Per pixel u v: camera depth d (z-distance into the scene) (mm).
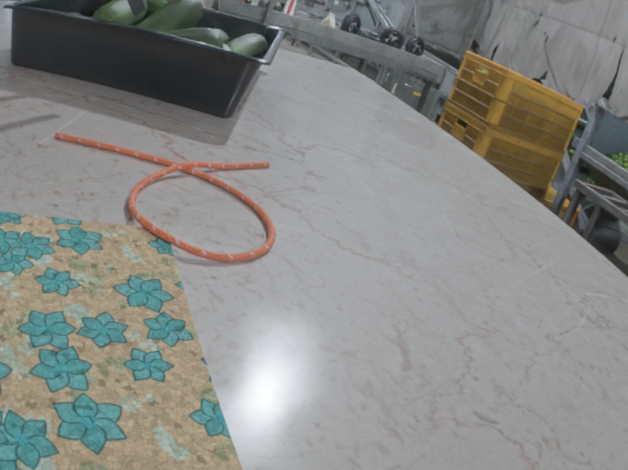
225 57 485
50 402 161
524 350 307
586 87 4919
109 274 237
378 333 275
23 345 178
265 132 526
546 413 254
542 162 2669
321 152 526
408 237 404
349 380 234
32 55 480
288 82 805
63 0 587
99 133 391
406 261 365
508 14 6094
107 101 465
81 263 236
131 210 293
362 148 591
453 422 228
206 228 314
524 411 251
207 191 360
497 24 6214
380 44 3126
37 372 170
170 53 483
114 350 196
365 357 253
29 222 249
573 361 314
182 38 470
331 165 499
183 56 485
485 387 260
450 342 289
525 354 303
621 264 3703
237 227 328
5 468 129
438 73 3342
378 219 416
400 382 244
